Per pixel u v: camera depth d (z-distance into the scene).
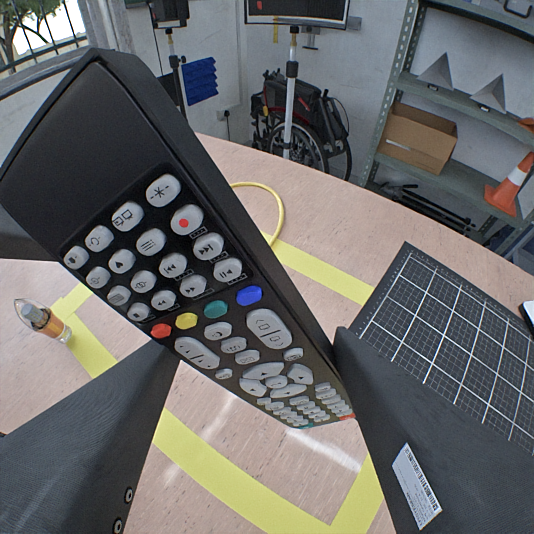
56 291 0.349
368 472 0.217
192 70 1.206
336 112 1.185
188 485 0.213
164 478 0.216
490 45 0.724
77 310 0.331
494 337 0.294
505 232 1.159
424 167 1.105
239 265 0.058
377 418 0.061
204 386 0.276
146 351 0.077
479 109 0.770
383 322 0.316
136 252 0.057
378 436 0.059
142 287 0.061
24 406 0.245
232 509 0.200
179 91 1.002
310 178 0.508
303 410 0.122
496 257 0.386
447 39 0.828
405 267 0.369
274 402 0.115
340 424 0.249
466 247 0.400
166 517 0.192
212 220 0.052
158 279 0.062
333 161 1.767
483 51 0.764
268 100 1.455
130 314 0.069
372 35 1.020
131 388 0.059
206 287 0.065
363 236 0.411
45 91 0.715
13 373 0.268
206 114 1.522
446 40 0.834
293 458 0.230
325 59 1.260
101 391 0.056
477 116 0.757
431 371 0.274
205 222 0.052
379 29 0.977
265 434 0.245
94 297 0.344
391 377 0.067
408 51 0.972
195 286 0.061
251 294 0.063
